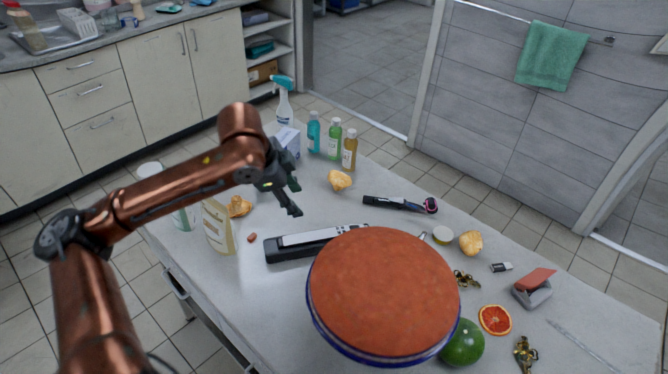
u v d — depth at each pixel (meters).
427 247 0.772
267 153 0.691
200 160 0.603
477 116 2.331
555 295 0.977
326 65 3.855
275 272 1.017
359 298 0.663
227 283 0.987
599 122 1.840
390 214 1.192
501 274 1.029
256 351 0.862
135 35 2.159
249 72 3.123
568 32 1.680
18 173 1.998
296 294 0.969
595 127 1.865
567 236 2.181
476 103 2.294
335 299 0.667
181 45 2.395
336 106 3.241
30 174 2.046
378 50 4.184
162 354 1.603
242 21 2.856
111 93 2.199
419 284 0.688
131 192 0.618
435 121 2.566
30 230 2.098
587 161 1.973
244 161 0.579
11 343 1.623
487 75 2.161
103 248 0.639
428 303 0.659
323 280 0.701
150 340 1.649
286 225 1.145
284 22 2.964
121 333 0.445
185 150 2.714
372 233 0.784
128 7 2.372
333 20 4.896
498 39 2.016
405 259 0.729
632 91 1.686
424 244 0.779
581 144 1.956
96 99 2.145
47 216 2.185
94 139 2.251
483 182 2.528
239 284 0.986
